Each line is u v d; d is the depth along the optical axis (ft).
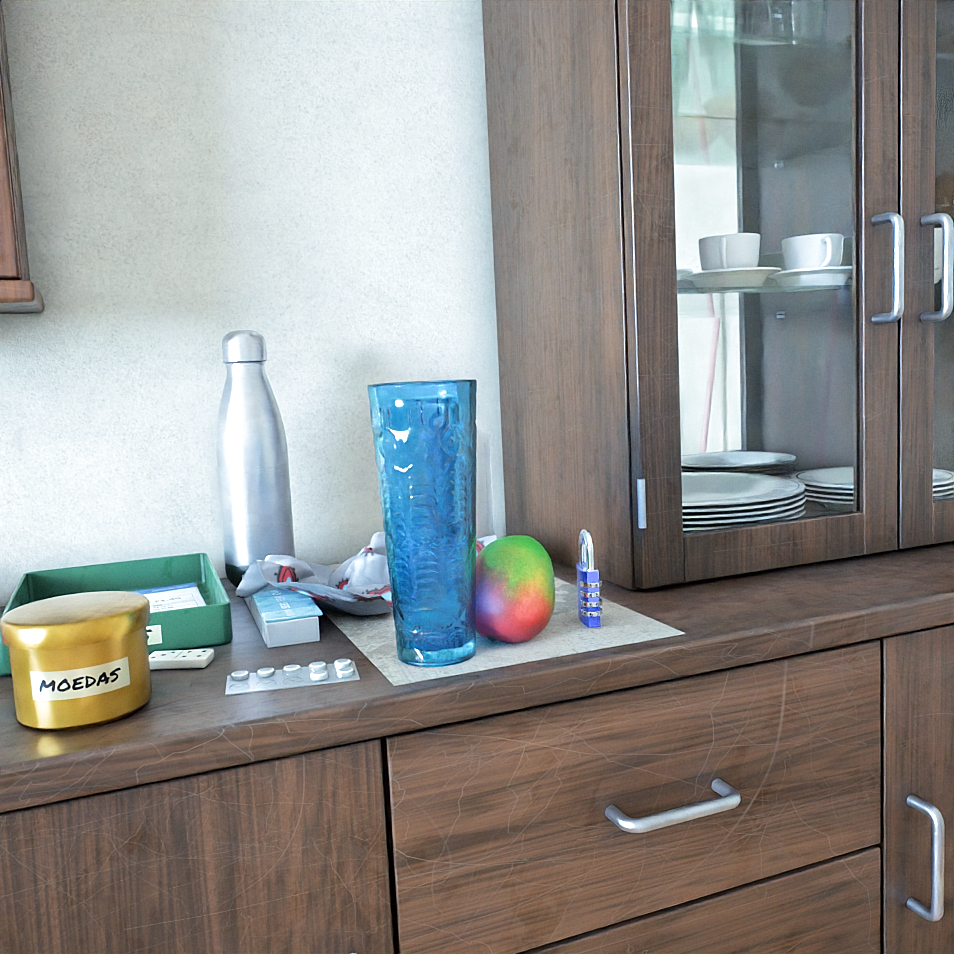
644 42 2.608
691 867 2.383
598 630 2.410
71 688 1.886
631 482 2.780
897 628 2.542
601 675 2.203
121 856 1.854
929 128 3.019
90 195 3.077
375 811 2.048
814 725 2.496
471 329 3.616
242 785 1.933
